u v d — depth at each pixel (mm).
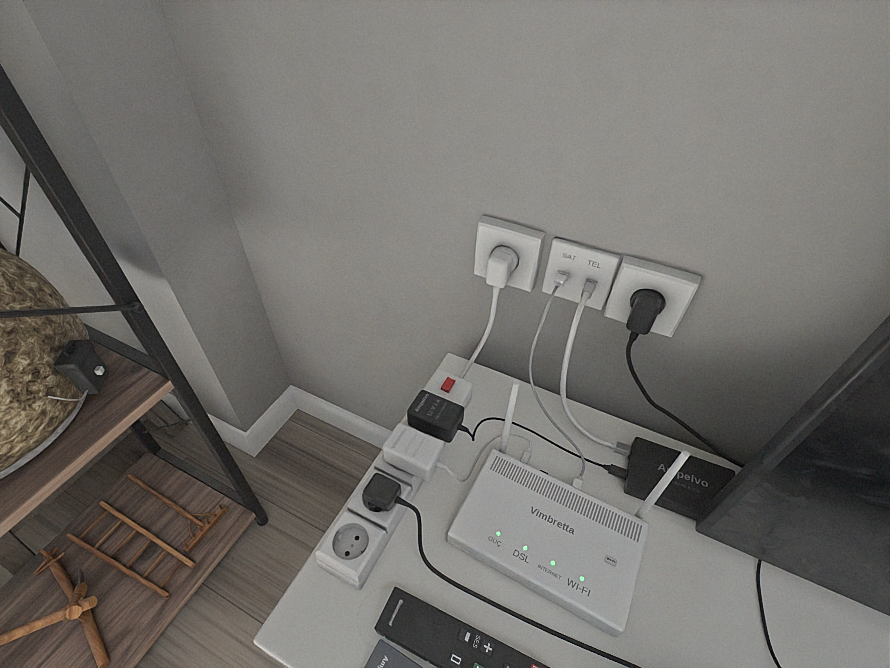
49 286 552
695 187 462
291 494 1063
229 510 958
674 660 470
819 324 493
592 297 590
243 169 748
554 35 434
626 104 443
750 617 499
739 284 504
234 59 618
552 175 521
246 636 869
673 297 529
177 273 778
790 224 445
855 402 337
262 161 717
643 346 614
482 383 714
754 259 481
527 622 488
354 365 983
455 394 651
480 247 609
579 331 647
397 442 552
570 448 638
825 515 418
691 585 520
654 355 615
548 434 653
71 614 745
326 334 955
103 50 576
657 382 642
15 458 524
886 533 400
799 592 517
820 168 407
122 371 658
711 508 495
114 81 598
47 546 902
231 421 1080
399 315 806
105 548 901
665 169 464
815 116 386
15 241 969
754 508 453
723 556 542
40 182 445
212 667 835
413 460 537
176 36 637
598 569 499
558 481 569
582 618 487
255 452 1123
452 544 536
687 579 524
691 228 489
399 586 513
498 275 587
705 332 560
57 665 771
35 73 566
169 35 640
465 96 509
